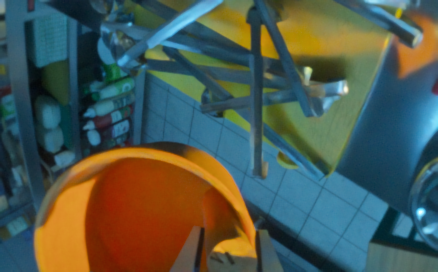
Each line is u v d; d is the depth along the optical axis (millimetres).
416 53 414
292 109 548
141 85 1869
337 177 1588
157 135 2304
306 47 493
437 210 384
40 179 1569
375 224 1543
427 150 442
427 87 420
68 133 1665
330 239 1745
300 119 546
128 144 2070
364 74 454
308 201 1745
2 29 1101
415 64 420
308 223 1798
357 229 1617
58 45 1367
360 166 531
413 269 596
